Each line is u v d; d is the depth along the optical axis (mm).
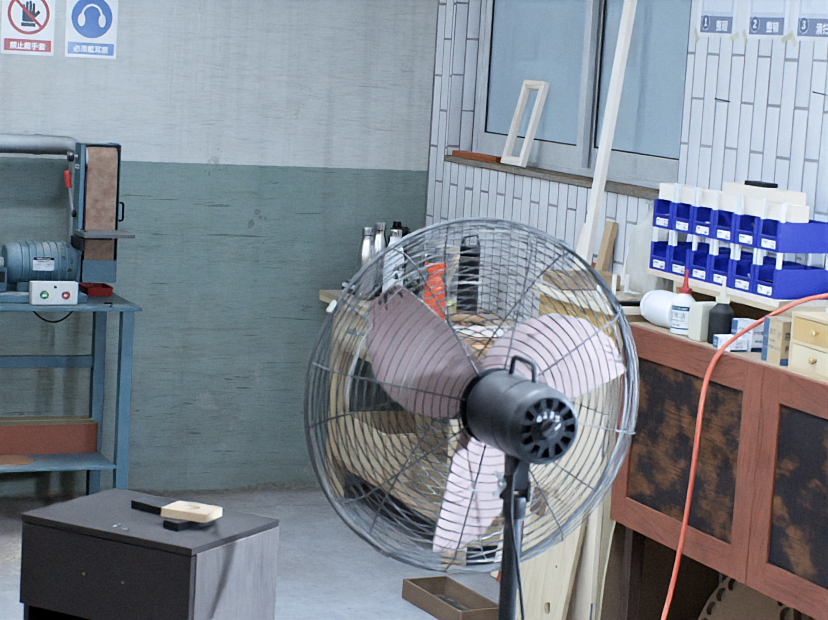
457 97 7396
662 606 5582
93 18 6983
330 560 6536
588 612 5571
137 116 7098
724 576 5589
